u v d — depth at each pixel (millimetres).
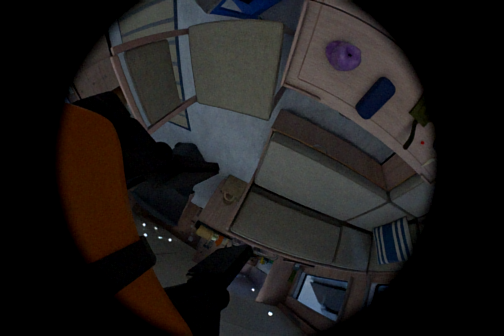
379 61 197
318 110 889
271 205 1080
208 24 351
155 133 2408
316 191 874
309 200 993
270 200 1106
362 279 792
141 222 3112
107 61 1067
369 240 912
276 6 457
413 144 267
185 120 1657
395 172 629
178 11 595
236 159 1819
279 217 1031
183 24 692
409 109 217
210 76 550
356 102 326
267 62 413
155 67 391
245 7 399
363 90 286
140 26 726
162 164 55
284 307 1478
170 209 1515
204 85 601
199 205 5807
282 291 1884
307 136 823
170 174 66
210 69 521
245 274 4340
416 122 215
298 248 893
